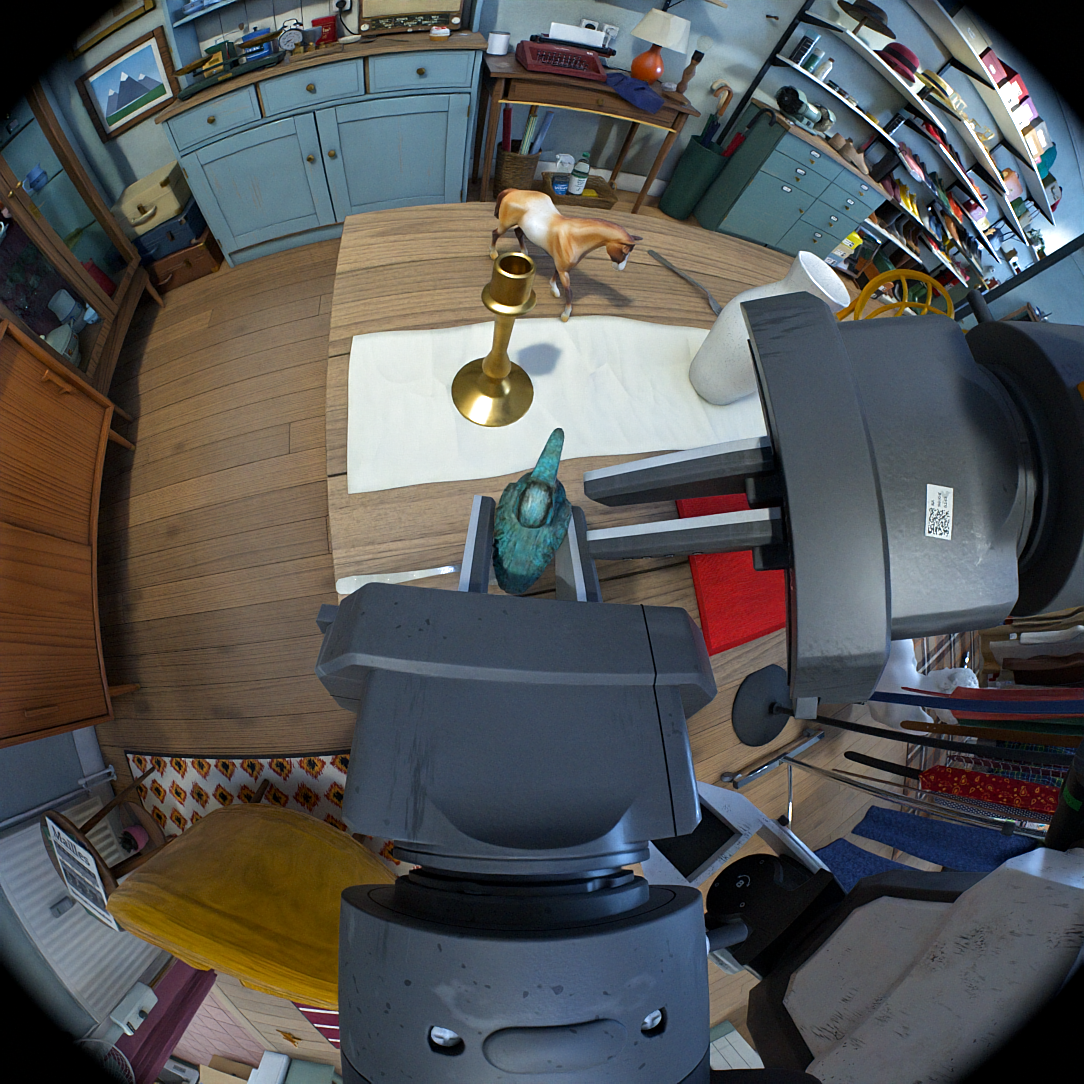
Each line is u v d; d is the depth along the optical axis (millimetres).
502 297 252
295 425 1071
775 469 96
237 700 896
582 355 444
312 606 1000
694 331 491
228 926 243
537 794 72
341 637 91
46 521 475
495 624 97
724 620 419
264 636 953
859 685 70
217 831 448
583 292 466
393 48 450
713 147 1205
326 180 893
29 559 396
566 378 434
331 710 960
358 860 587
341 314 396
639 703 90
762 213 1401
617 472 118
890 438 65
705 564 425
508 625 97
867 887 165
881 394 66
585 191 1459
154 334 983
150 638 849
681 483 107
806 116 794
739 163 1191
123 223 571
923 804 520
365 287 408
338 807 900
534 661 92
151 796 723
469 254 445
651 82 796
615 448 429
